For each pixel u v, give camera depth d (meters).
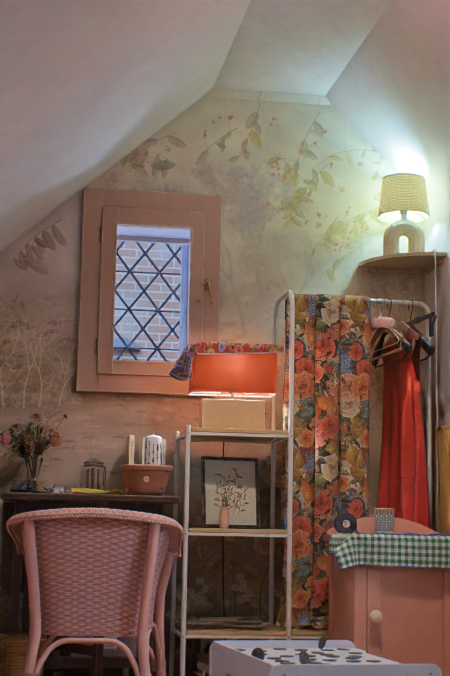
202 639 5.082
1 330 5.145
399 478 5.031
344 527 4.654
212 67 5.058
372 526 4.786
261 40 4.897
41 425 5.114
